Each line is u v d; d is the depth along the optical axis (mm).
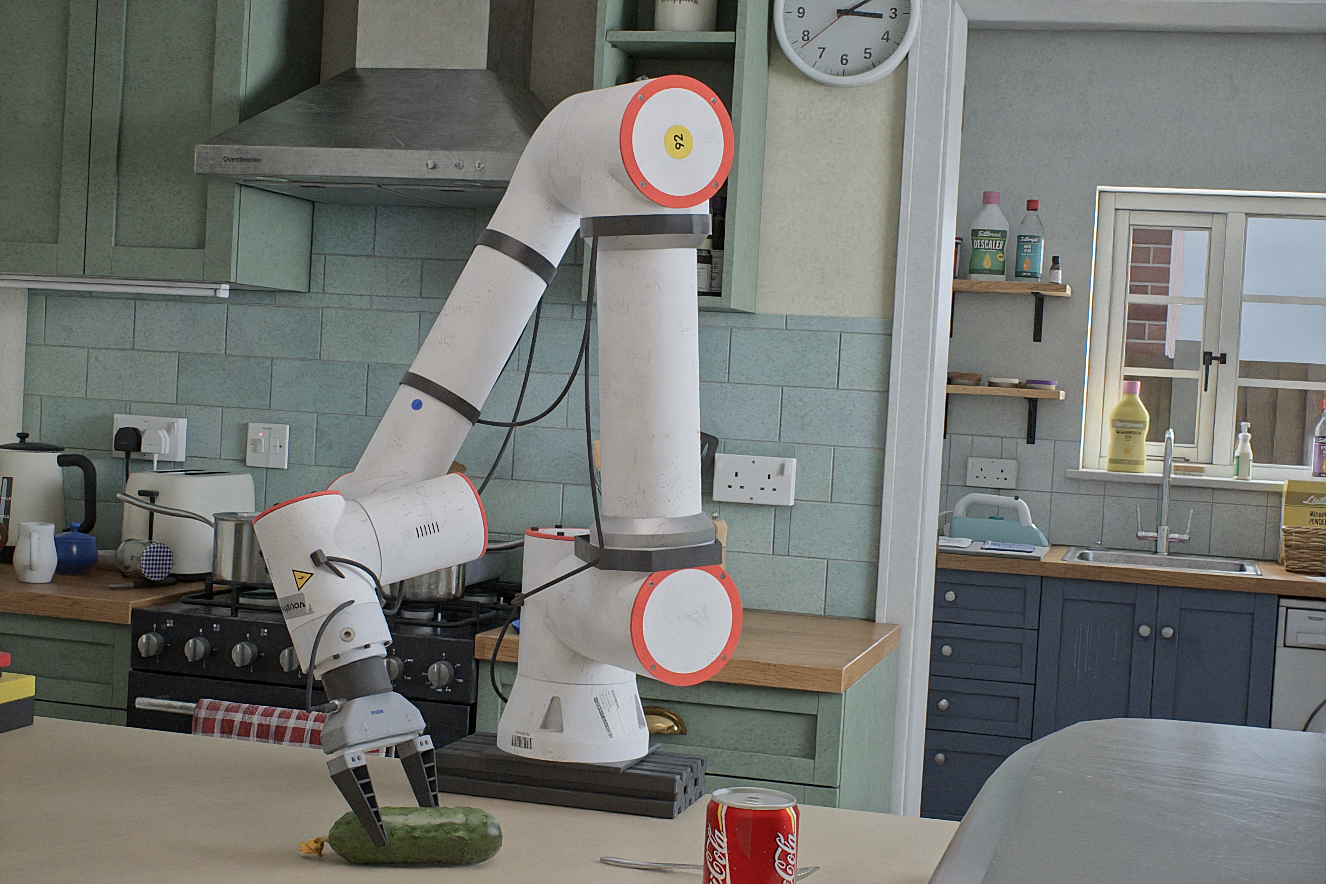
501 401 3666
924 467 3470
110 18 3509
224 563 3225
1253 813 320
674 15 3408
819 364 3510
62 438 3906
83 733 2081
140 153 3508
